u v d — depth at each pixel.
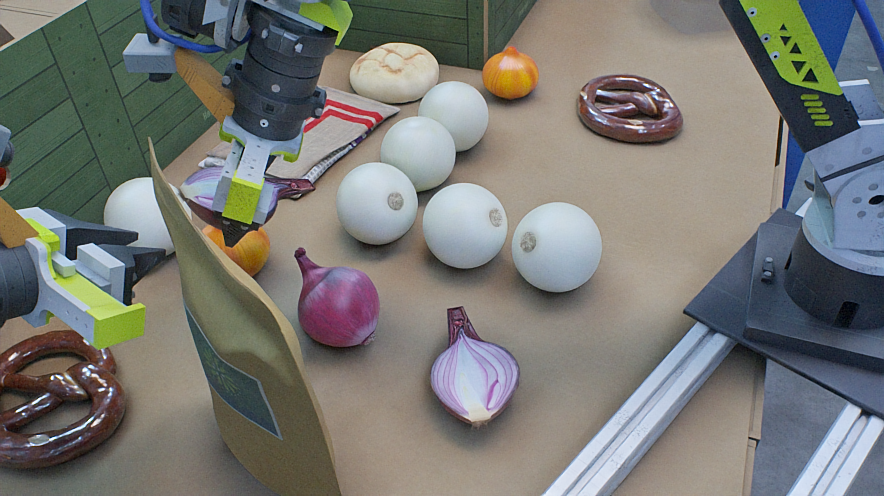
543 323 0.684
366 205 0.720
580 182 0.840
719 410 0.604
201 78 0.548
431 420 0.610
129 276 0.499
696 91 0.975
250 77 0.540
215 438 0.607
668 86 0.988
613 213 0.797
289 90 0.541
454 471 0.574
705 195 0.812
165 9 0.510
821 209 0.593
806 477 0.523
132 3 0.794
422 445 0.593
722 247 0.749
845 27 1.249
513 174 0.858
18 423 0.615
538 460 0.578
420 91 0.978
